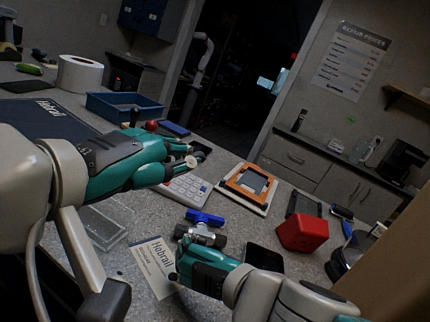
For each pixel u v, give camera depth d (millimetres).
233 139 4092
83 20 1751
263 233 417
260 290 158
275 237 419
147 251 285
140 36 2305
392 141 1677
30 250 70
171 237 324
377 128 1698
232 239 370
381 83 1605
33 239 74
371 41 1553
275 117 1982
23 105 491
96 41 1975
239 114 5774
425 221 200
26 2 1301
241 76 4401
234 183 507
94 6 1766
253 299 157
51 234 249
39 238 85
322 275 366
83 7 1686
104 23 1939
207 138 3591
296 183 1750
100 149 118
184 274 212
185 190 421
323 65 1731
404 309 162
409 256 195
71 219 91
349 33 1597
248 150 3836
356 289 248
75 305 328
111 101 710
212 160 635
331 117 1815
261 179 614
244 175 596
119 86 2192
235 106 4856
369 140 1744
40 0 1373
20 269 403
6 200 66
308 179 1709
